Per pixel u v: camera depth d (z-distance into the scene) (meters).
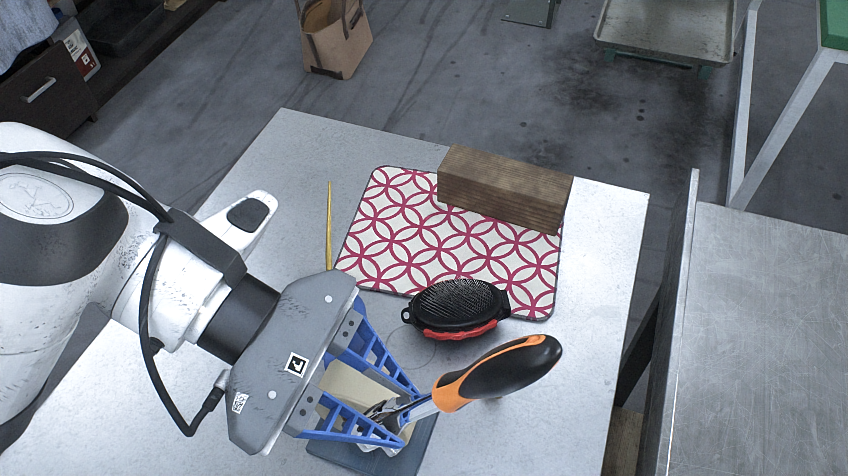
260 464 0.675
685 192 0.863
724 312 0.782
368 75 2.545
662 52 1.883
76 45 2.300
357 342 0.729
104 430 0.703
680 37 1.988
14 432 0.352
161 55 2.659
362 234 0.881
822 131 2.280
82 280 0.314
